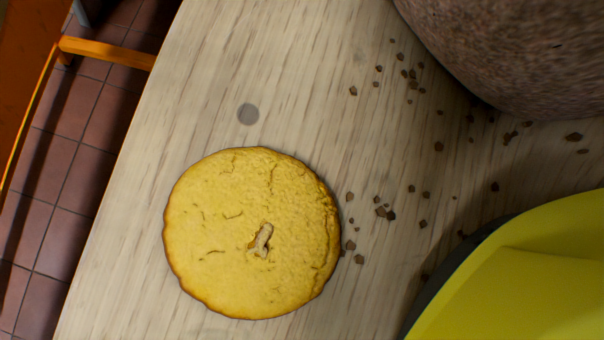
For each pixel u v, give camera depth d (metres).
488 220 0.142
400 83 0.142
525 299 0.078
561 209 0.097
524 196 0.144
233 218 0.122
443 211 0.140
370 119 0.140
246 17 0.138
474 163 0.143
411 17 0.120
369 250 0.136
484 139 0.144
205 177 0.122
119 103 1.033
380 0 0.144
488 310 0.083
